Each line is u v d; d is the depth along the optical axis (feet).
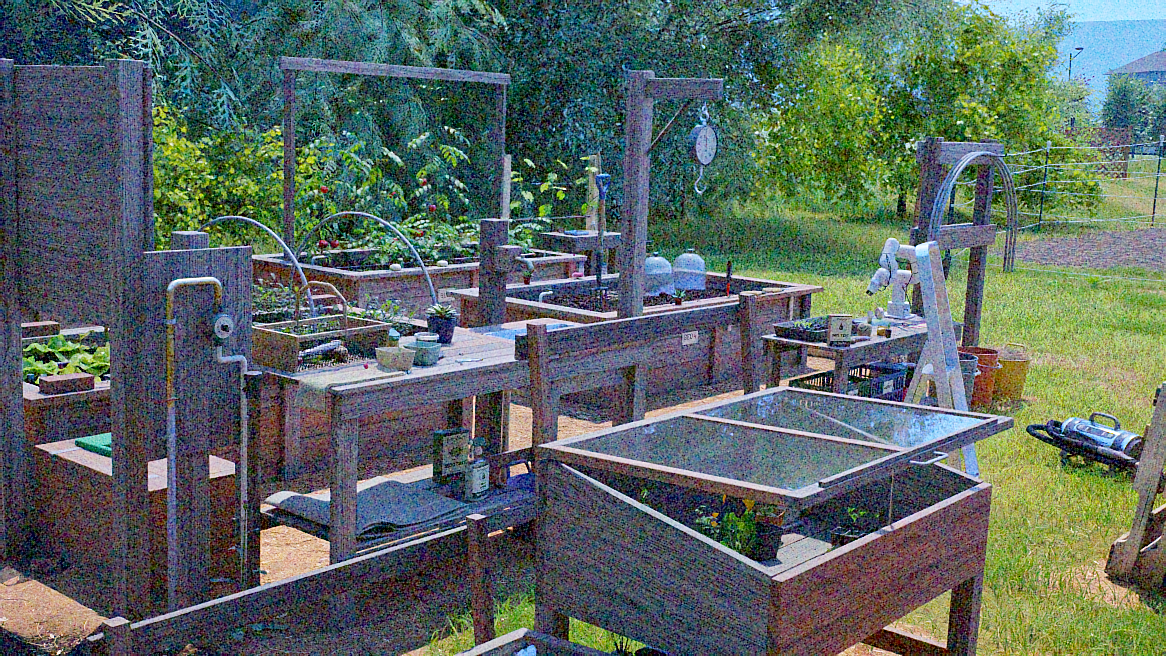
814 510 13.977
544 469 11.243
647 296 30.965
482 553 11.206
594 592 11.004
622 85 58.415
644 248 19.935
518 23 58.955
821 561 10.252
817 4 58.004
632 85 19.473
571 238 38.119
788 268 53.878
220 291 13.914
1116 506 20.784
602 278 31.994
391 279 31.849
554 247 38.810
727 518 11.369
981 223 29.543
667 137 63.372
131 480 14.394
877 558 10.973
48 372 18.926
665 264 52.457
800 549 12.966
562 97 58.608
